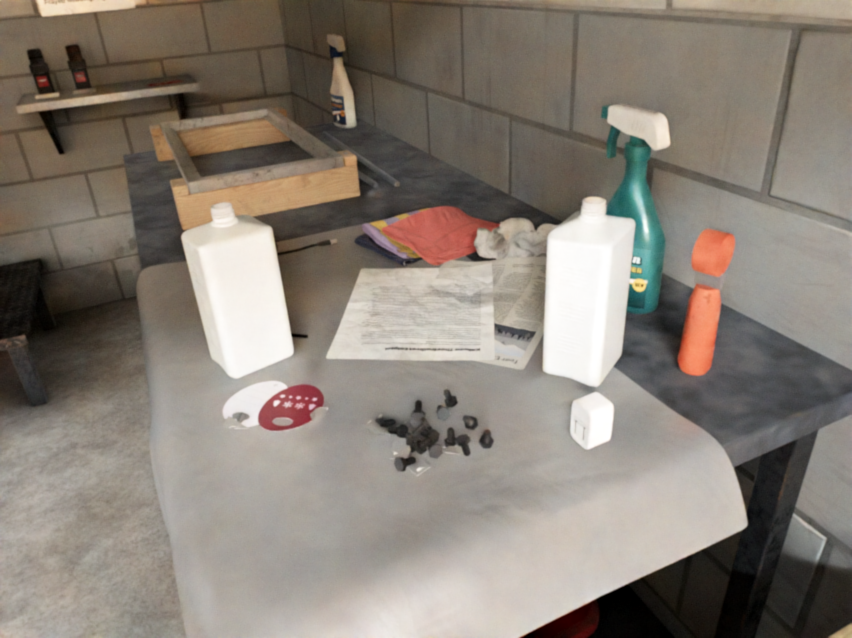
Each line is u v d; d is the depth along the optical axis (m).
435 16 1.495
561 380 0.761
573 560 0.570
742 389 0.728
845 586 0.836
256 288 0.774
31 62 2.338
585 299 0.696
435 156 1.683
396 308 0.941
